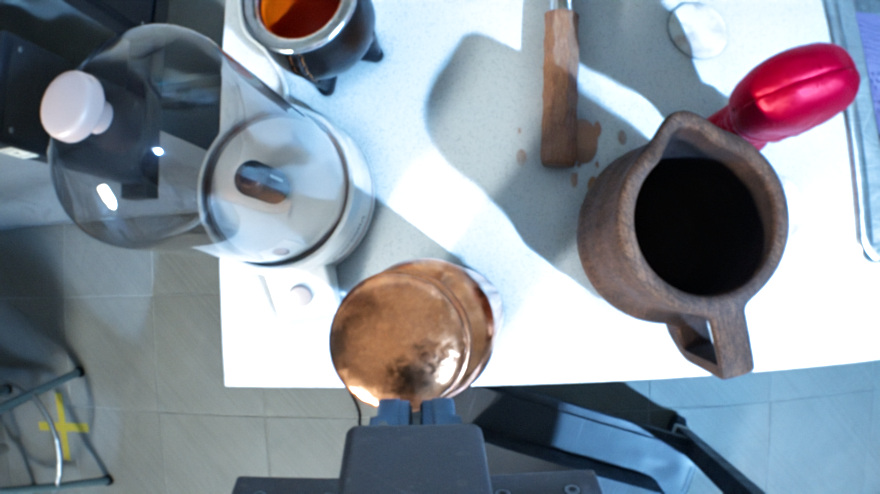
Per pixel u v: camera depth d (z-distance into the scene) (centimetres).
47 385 140.6
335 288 52.8
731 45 51.2
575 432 118.2
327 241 48.0
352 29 46.0
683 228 50.3
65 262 155.6
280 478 15.8
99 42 117.0
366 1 46.9
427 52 54.2
